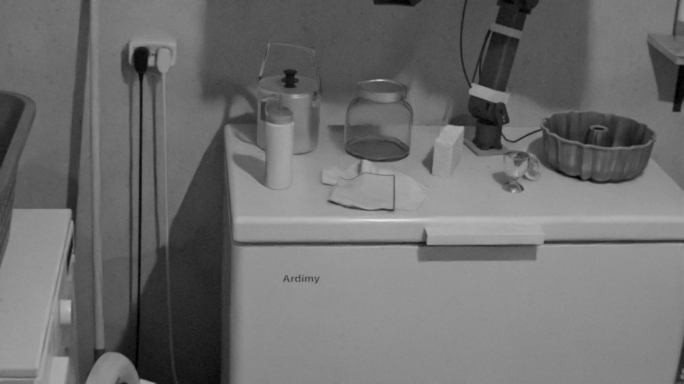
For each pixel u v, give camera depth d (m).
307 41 2.837
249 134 2.716
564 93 2.977
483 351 2.471
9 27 2.724
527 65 2.934
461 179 2.530
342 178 2.475
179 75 2.828
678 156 3.091
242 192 2.395
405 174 2.538
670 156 3.088
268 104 2.572
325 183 2.465
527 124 2.998
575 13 2.896
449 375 2.483
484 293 2.416
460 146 2.596
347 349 2.425
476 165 2.613
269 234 2.296
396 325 2.418
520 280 2.415
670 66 2.986
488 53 2.630
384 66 2.887
